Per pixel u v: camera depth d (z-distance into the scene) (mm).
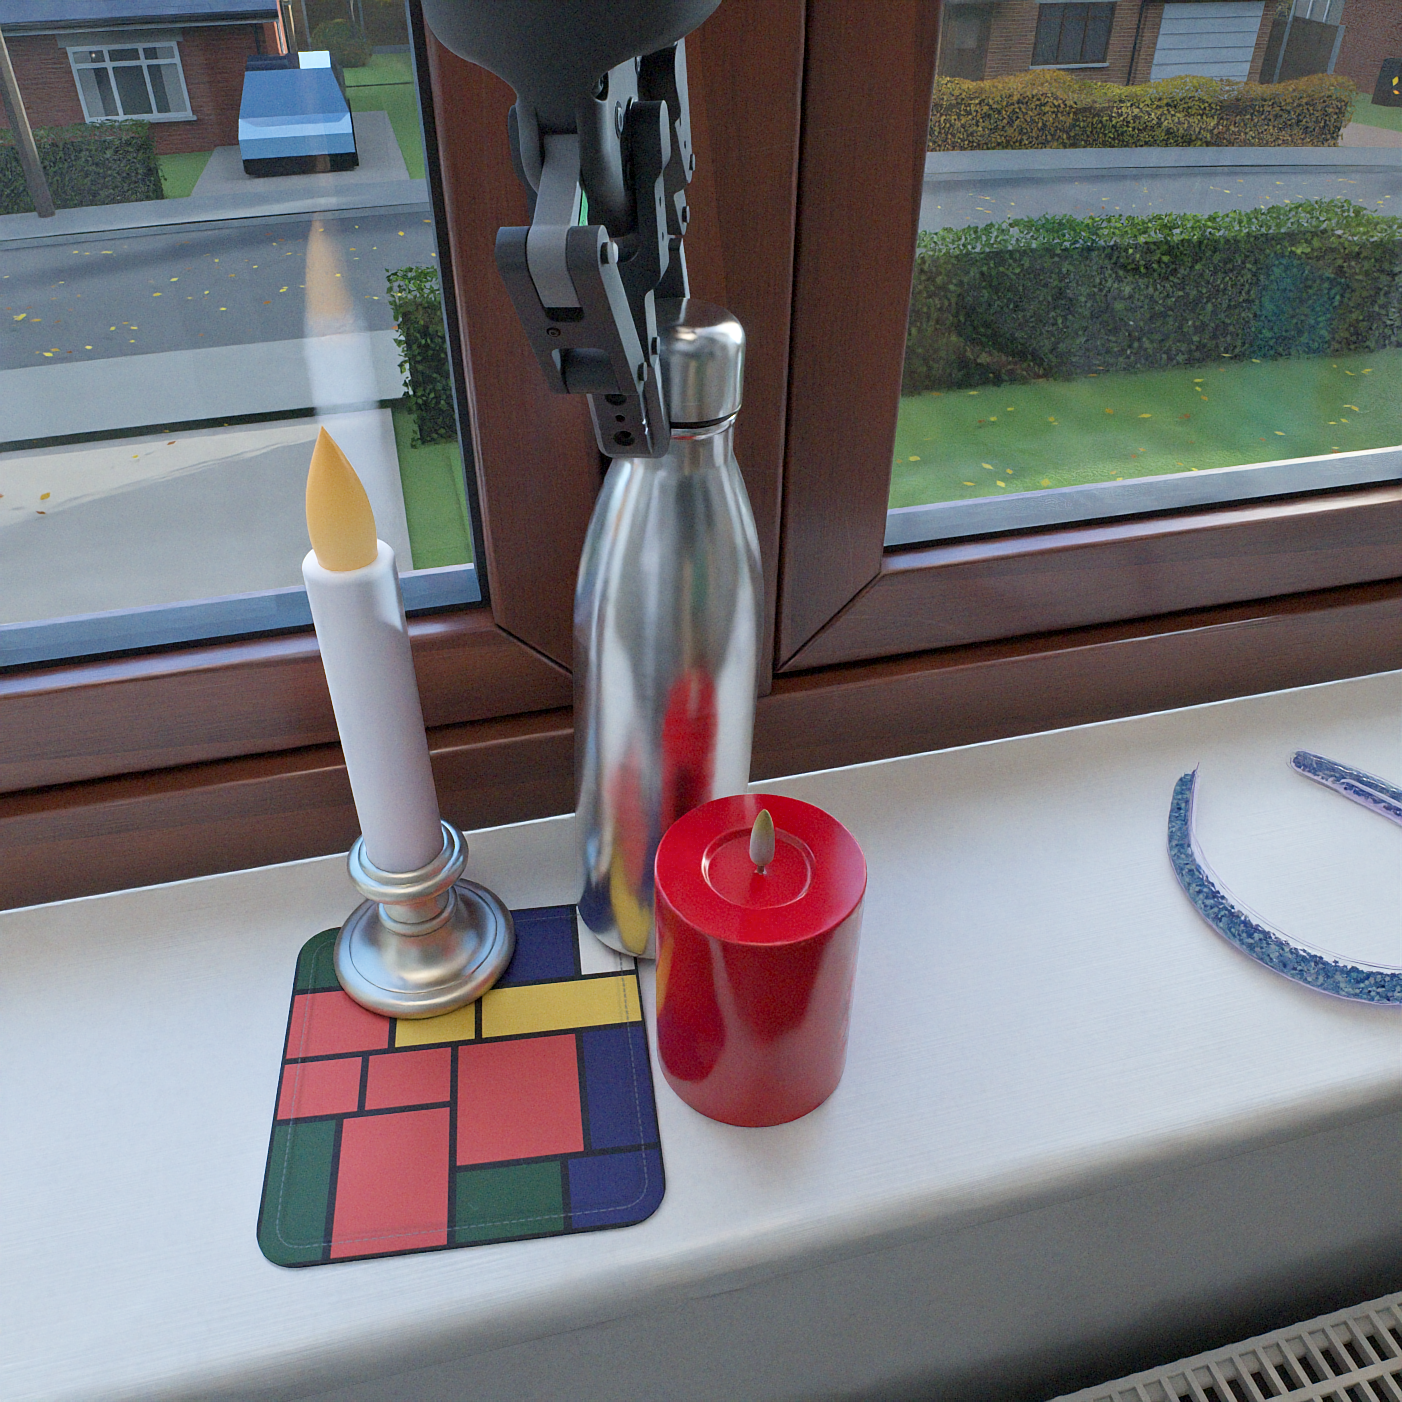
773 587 530
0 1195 422
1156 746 621
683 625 402
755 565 413
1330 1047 473
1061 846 563
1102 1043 475
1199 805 585
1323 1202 615
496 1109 449
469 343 443
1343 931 521
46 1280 397
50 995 492
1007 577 575
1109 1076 463
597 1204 419
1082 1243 567
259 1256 405
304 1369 382
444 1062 466
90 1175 428
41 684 485
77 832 512
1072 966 506
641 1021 481
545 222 277
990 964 507
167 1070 464
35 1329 385
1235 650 628
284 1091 455
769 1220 416
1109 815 580
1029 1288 582
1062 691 614
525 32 261
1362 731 631
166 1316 389
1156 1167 447
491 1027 479
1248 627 621
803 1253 417
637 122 296
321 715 523
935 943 516
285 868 551
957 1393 642
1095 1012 487
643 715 423
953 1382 631
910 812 581
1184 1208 573
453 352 459
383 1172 428
